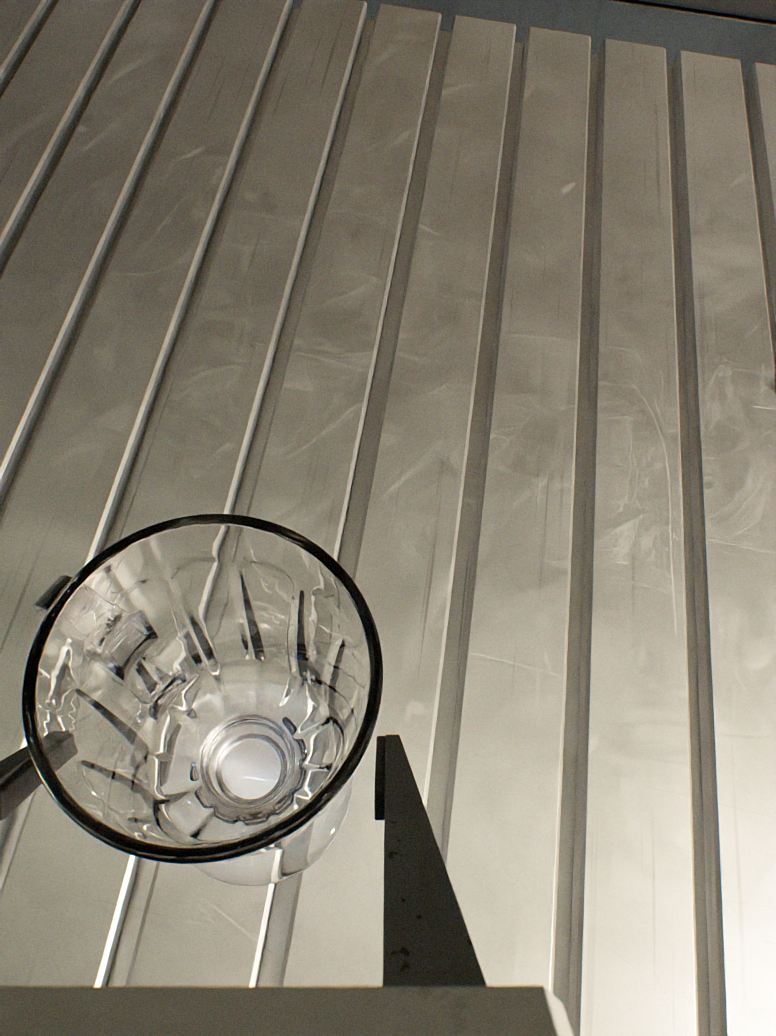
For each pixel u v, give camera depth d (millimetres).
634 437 390
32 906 280
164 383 401
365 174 464
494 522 363
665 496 376
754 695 333
